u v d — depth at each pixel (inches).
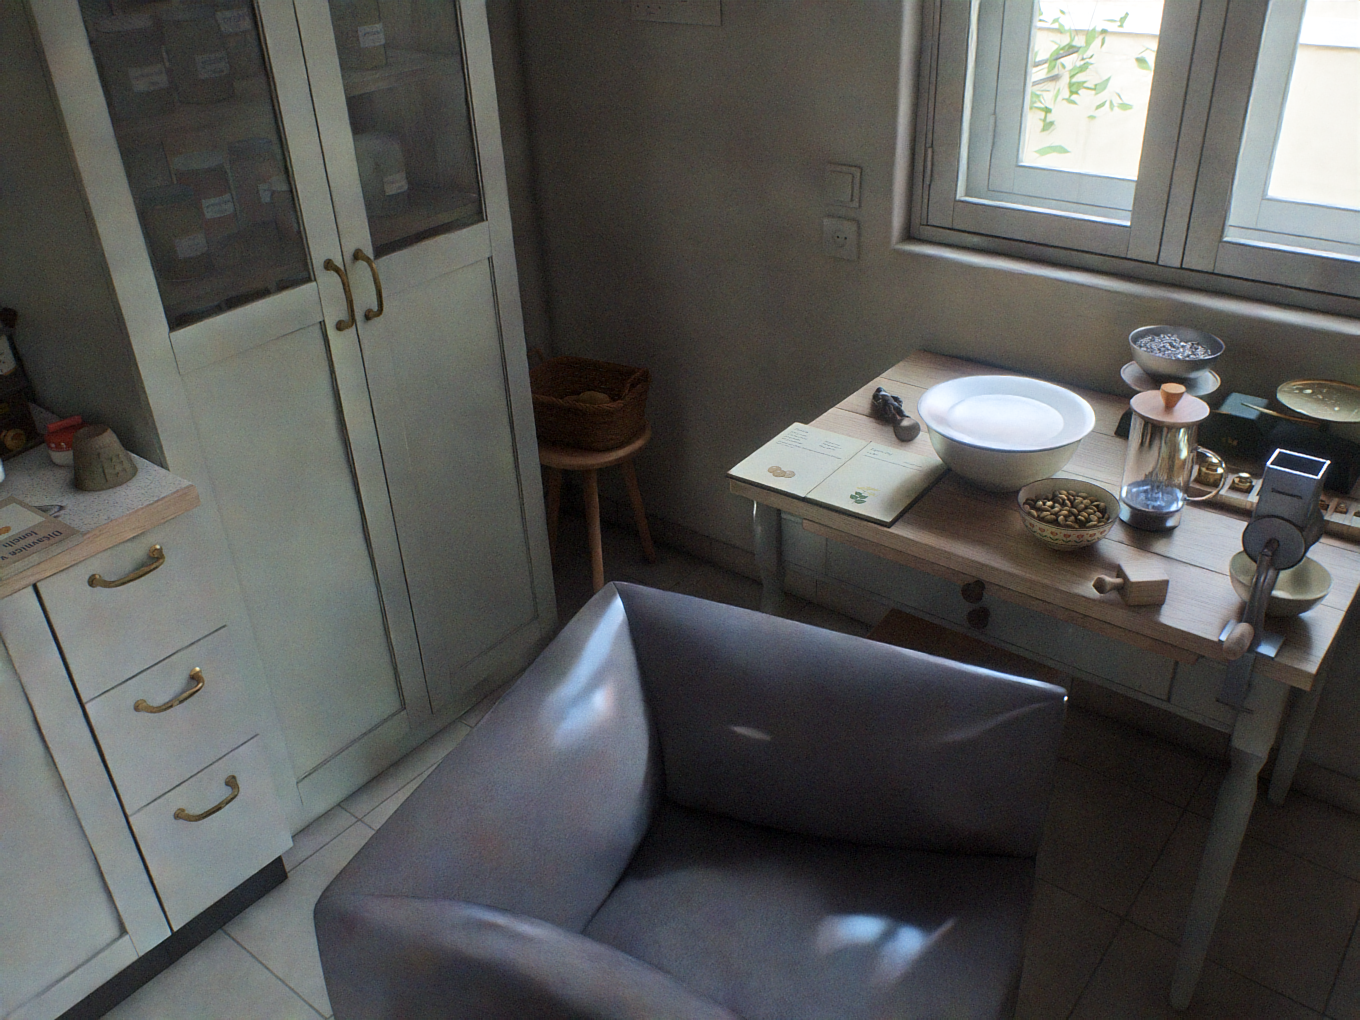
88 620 65.75
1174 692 64.75
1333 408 71.12
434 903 49.78
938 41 86.30
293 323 76.70
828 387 102.90
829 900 59.18
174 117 66.90
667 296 110.33
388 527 88.63
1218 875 67.79
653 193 105.96
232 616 79.66
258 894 85.68
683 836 64.28
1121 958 78.24
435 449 90.51
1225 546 67.70
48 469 69.87
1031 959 78.51
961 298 90.88
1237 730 62.73
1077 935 80.01
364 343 81.79
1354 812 88.15
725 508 117.79
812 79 90.83
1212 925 70.18
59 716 66.03
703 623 65.51
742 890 59.80
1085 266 86.35
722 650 64.18
